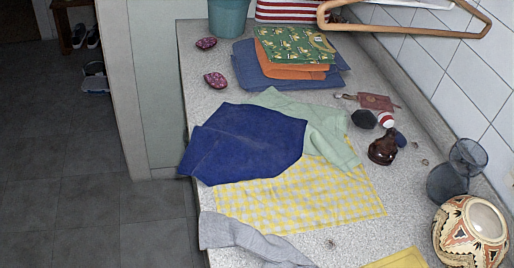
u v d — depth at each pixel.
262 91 0.961
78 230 1.542
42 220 1.542
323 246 0.655
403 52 1.012
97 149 1.905
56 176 1.735
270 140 0.800
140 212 1.667
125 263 1.470
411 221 0.716
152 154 1.685
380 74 1.111
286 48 0.972
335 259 0.637
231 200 0.704
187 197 1.767
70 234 1.520
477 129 0.760
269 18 1.142
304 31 1.059
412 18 0.949
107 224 1.592
